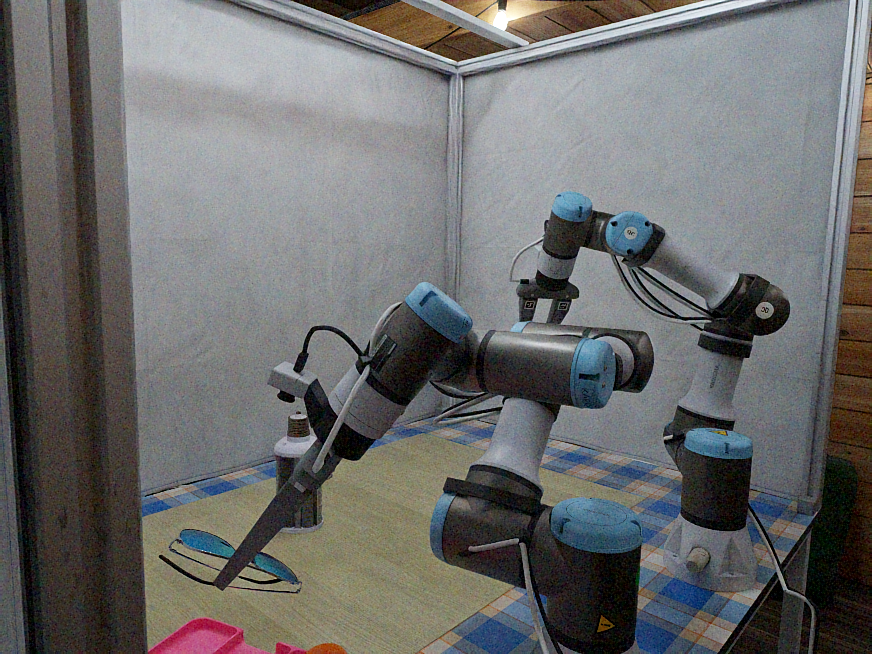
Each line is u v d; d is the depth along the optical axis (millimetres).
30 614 196
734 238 1225
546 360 545
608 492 1204
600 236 985
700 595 847
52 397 177
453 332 525
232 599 814
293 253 1335
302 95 1315
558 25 1886
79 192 183
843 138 1062
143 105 1077
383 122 1492
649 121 1319
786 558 964
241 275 1248
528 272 1561
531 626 769
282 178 1299
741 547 866
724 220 1234
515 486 672
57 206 174
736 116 1204
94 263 183
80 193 184
